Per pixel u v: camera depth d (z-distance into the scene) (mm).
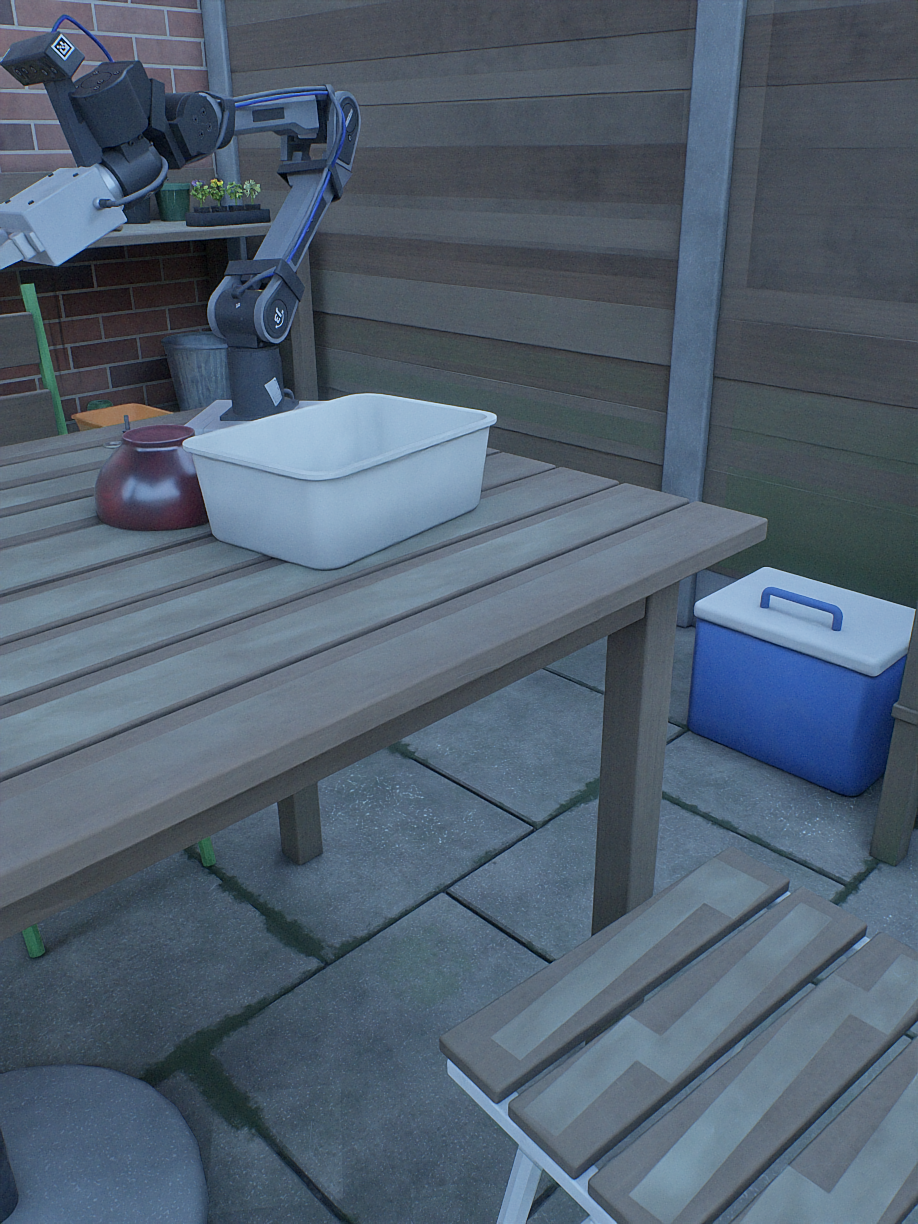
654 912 873
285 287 1252
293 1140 1200
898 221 1855
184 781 577
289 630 756
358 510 854
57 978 1439
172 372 3036
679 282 2186
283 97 1188
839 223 1930
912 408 1937
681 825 1748
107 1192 1075
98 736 624
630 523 967
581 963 820
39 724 636
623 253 2285
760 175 2010
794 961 820
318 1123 1220
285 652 723
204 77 3118
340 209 2903
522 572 855
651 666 1012
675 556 885
